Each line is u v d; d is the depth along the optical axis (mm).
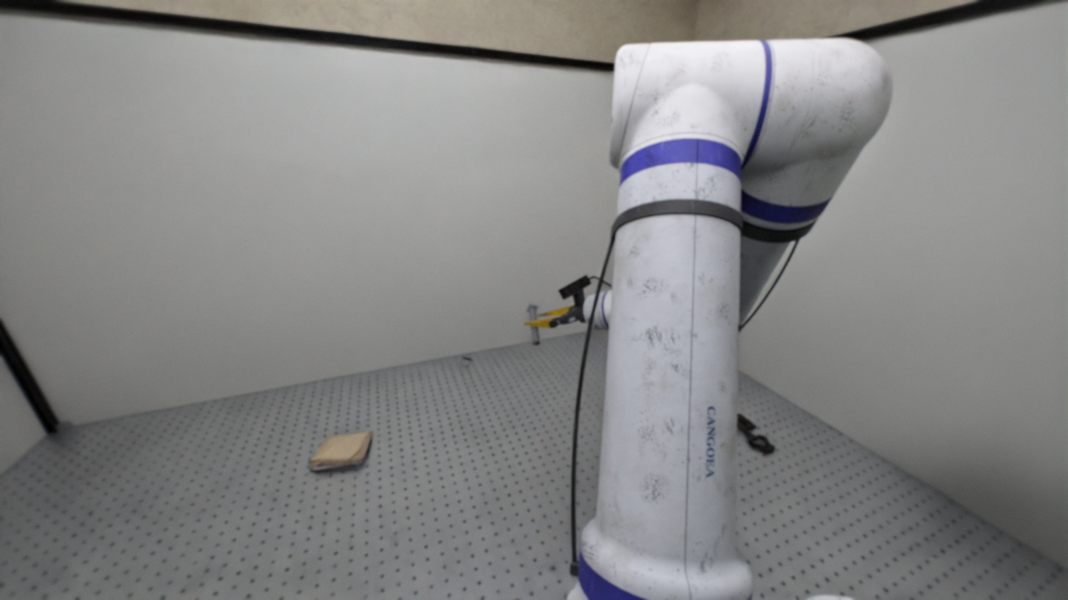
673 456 329
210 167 926
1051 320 661
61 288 897
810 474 878
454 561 683
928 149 778
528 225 1298
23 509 768
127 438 957
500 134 1161
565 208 1329
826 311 1005
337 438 944
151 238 929
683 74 385
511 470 877
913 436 866
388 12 1018
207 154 916
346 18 988
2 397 873
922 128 782
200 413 1049
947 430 810
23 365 912
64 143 820
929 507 800
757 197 468
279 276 1062
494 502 798
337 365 1210
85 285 912
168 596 624
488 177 1191
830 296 991
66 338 931
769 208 468
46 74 777
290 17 945
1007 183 687
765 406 1111
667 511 322
